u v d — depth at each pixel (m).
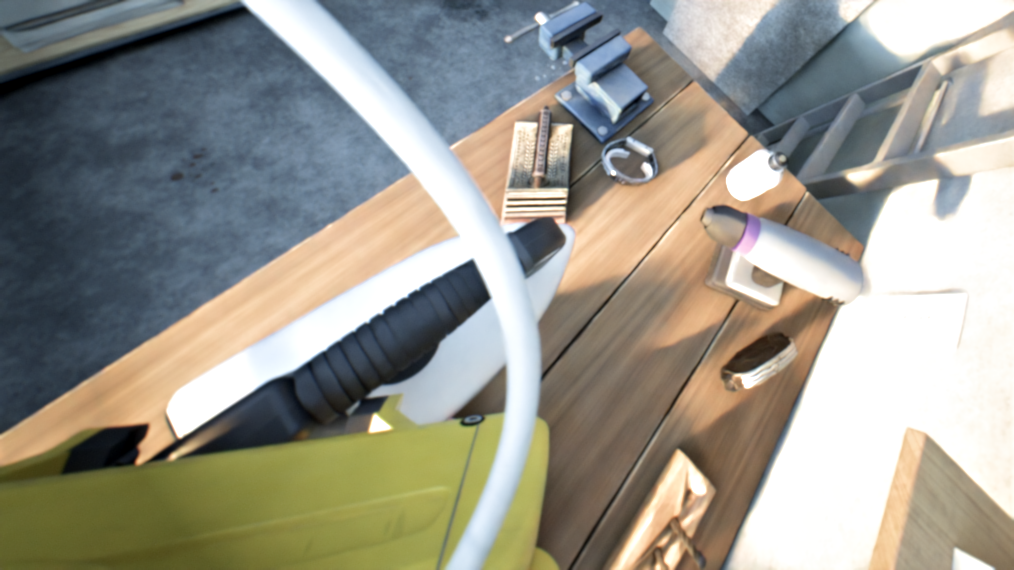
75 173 0.963
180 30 1.171
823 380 0.555
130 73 1.084
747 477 0.493
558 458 0.432
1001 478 0.315
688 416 0.498
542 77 1.556
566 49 0.594
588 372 0.477
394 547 0.094
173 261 0.962
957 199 0.628
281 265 0.415
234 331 0.382
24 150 0.948
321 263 0.428
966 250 0.530
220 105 1.129
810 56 1.456
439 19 1.497
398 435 0.132
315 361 0.155
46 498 0.098
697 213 0.626
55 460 0.122
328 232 0.441
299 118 1.188
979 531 0.254
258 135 1.133
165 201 1.002
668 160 0.647
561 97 0.611
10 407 0.790
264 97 1.178
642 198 0.601
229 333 0.380
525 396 0.071
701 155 0.676
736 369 0.500
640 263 0.561
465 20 1.537
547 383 0.458
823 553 0.377
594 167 0.596
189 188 1.029
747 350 0.535
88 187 0.961
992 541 0.255
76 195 0.948
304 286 0.415
